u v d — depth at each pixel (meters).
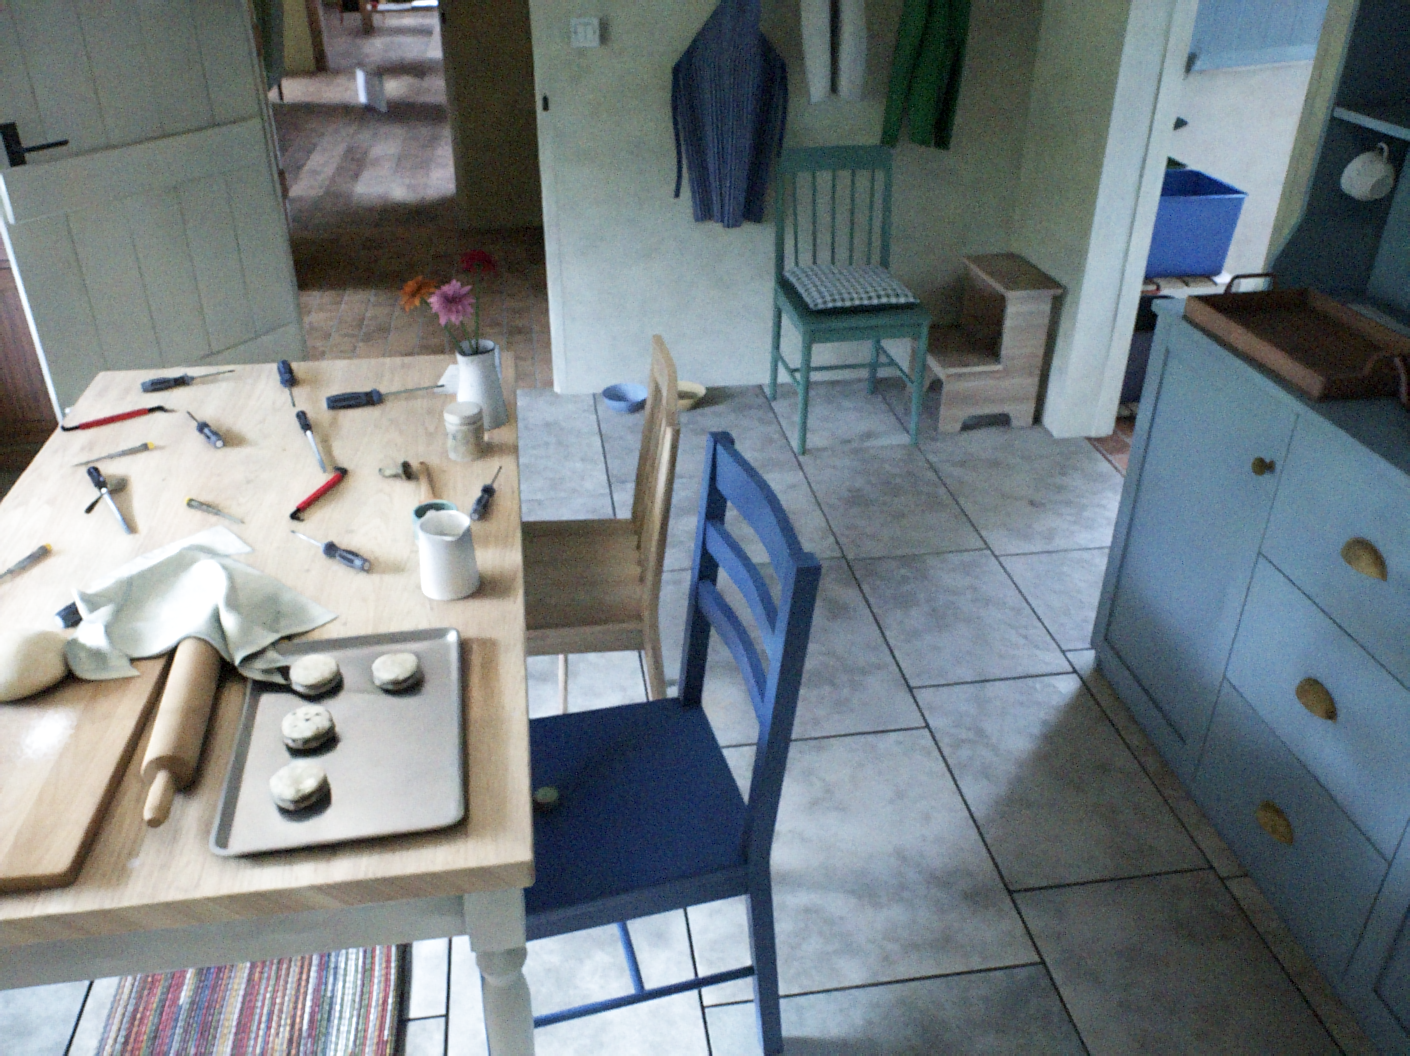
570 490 3.620
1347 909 1.948
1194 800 2.458
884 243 3.969
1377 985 1.899
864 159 3.858
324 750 1.418
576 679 2.801
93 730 1.415
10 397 3.564
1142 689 2.580
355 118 8.486
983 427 4.042
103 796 1.321
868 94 3.889
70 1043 1.947
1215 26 4.019
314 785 1.327
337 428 2.203
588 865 1.683
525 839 1.296
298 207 6.402
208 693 1.455
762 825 1.660
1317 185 2.294
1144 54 3.365
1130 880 2.269
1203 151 4.543
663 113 3.815
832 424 4.052
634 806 1.788
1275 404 2.041
